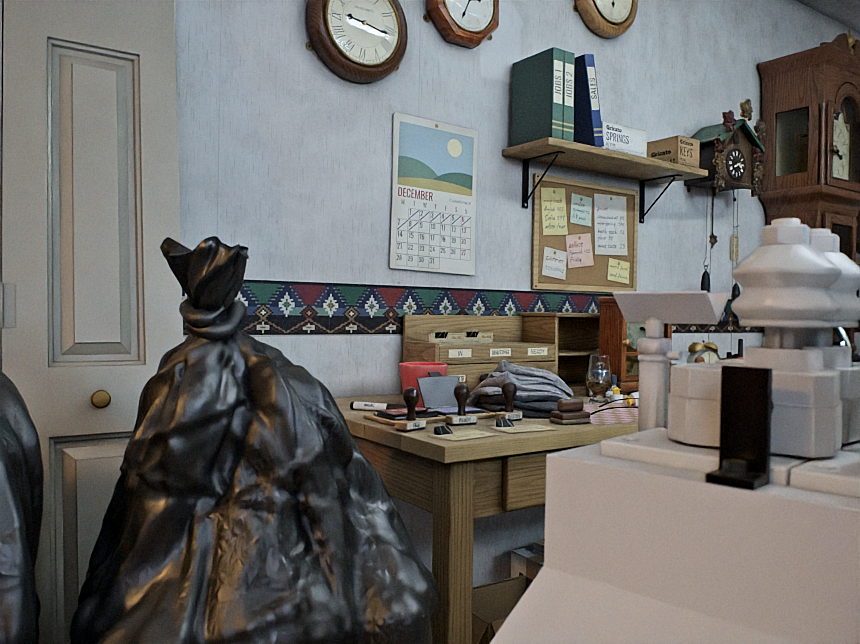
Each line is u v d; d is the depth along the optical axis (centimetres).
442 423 138.5
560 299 220.1
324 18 168.8
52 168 130.8
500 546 208.2
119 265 134.2
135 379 132.8
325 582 88.1
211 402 86.5
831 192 262.0
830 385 62.2
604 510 66.2
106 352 131.8
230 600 82.8
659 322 80.3
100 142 135.0
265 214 166.2
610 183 231.9
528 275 212.5
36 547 84.8
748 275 65.3
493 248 204.8
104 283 132.1
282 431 89.2
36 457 85.6
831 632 53.0
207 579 85.4
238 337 95.0
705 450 65.9
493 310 205.2
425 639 89.4
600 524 66.5
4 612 73.8
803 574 54.4
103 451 129.0
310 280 172.9
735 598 57.9
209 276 90.3
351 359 179.6
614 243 231.5
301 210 171.3
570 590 66.8
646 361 80.0
